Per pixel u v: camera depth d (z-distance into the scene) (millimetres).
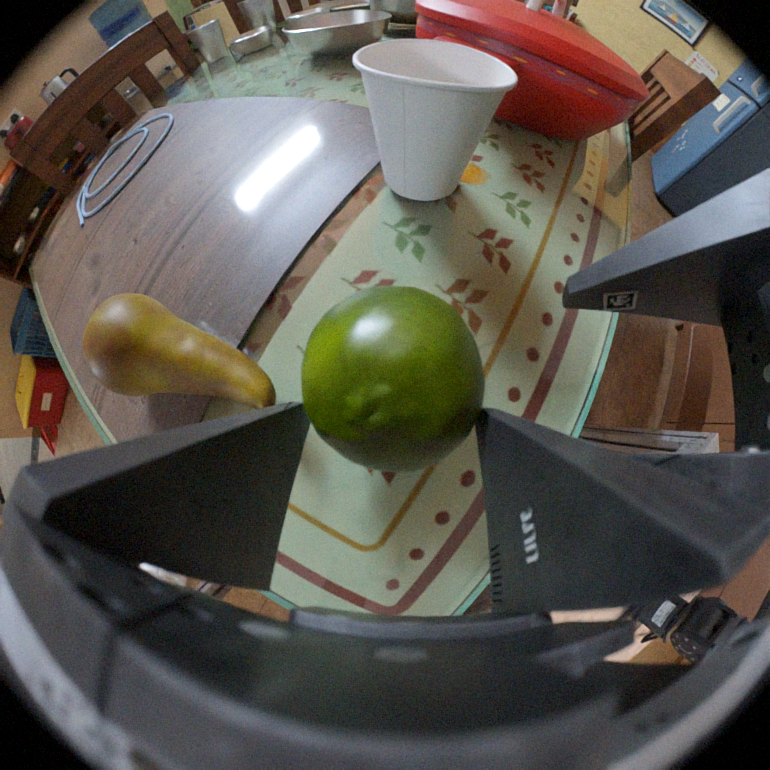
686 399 715
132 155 164
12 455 873
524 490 55
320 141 155
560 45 56
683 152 571
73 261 154
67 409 907
